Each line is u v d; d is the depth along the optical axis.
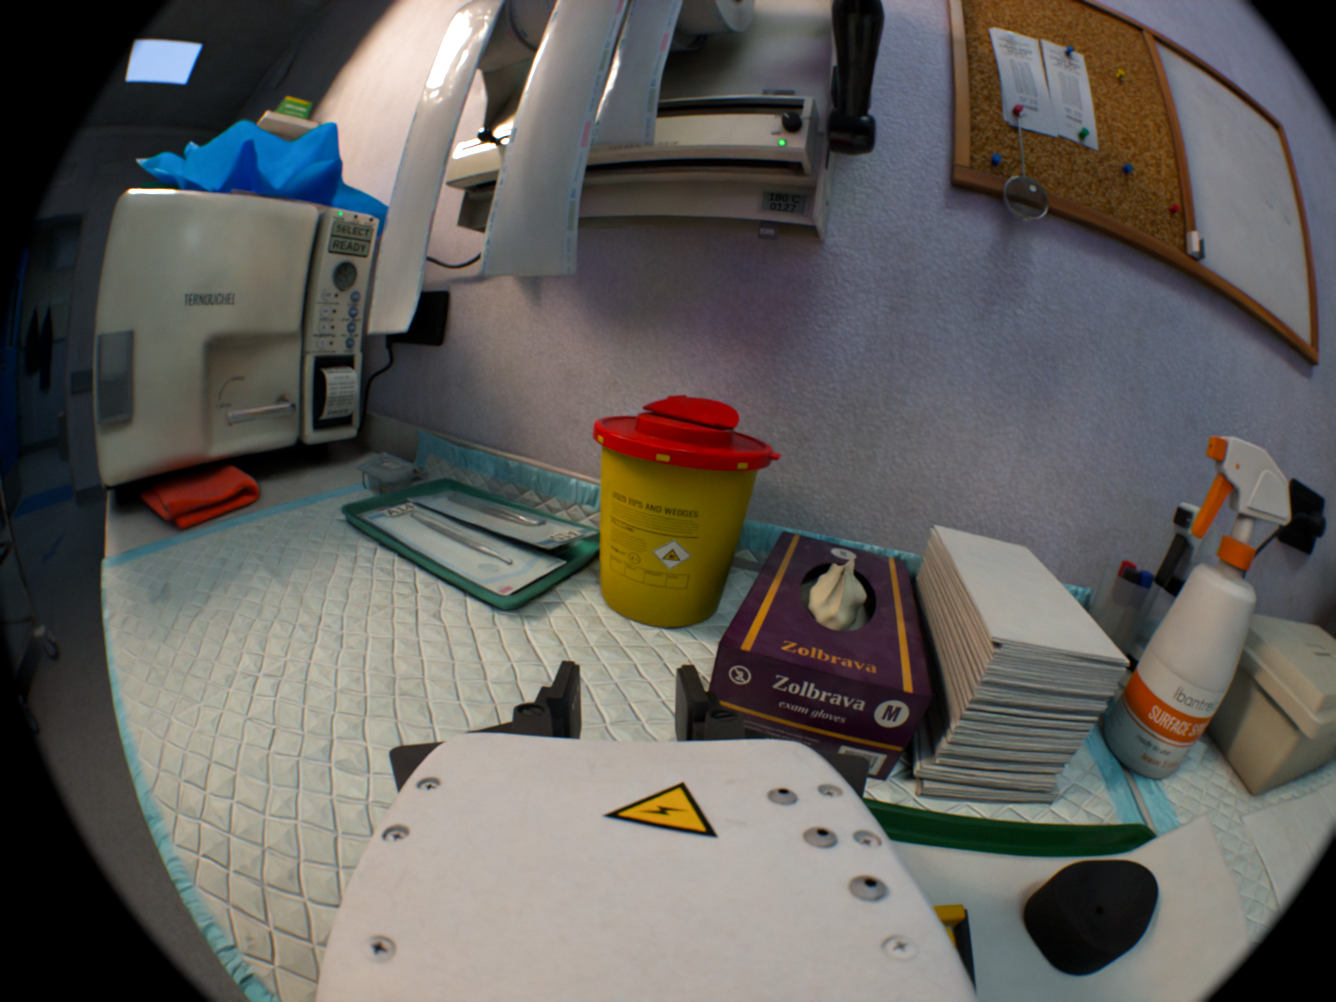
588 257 0.486
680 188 0.391
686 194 0.390
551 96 0.233
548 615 0.352
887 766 0.222
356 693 0.206
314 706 0.180
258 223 0.310
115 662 0.089
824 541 0.425
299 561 0.311
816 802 0.074
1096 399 0.336
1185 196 0.224
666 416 0.409
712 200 0.384
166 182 0.206
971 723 0.200
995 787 0.199
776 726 0.240
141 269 0.167
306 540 0.347
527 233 0.261
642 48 0.221
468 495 0.548
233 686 0.156
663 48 0.218
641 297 0.474
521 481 0.552
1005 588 0.255
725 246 0.434
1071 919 0.083
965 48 0.279
